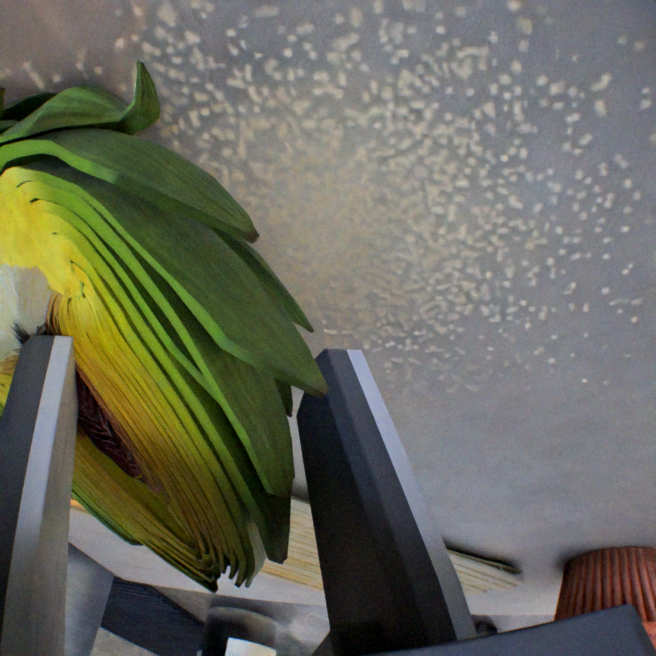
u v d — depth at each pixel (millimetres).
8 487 69
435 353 159
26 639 54
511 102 99
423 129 107
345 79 102
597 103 95
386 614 71
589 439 181
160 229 80
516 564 283
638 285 127
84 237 82
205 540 108
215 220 78
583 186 110
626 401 162
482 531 253
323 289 147
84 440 117
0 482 69
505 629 451
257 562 102
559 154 106
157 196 76
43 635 64
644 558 243
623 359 148
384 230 129
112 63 105
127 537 129
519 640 54
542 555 269
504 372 161
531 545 260
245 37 98
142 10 96
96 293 87
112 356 93
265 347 79
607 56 88
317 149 115
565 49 89
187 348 81
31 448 75
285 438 91
